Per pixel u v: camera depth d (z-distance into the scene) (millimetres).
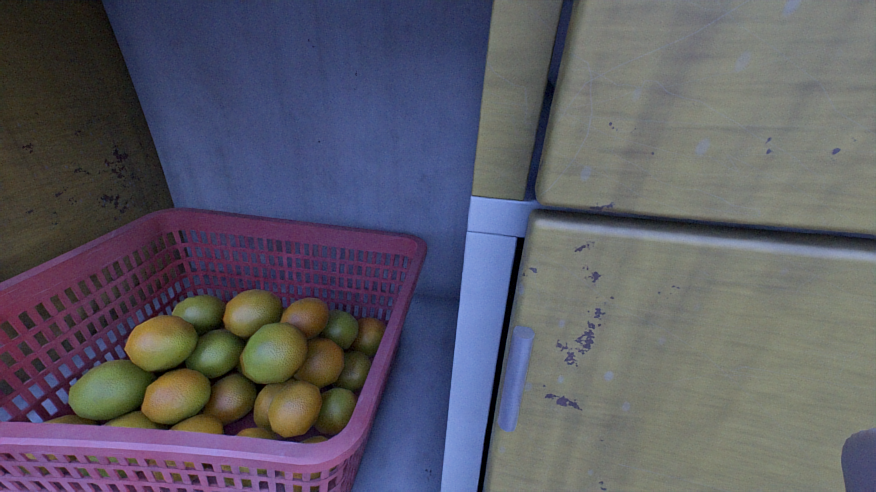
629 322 152
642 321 151
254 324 507
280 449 313
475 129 608
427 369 609
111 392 454
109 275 650
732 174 123
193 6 591
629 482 189
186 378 467
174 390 455
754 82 113
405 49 573
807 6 106
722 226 142
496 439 192
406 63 581
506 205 154
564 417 178
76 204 593
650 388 164
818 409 157
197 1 588
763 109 115
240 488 364
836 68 110
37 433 328
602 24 110
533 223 140
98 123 610
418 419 537
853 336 142
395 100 606
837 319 140
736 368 154
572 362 164
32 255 555
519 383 165
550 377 169
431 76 584
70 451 323
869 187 122
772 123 117
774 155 120
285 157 673
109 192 633
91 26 597
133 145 662
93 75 601
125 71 643
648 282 143
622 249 139
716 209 129
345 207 701
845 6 105
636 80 115
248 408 509
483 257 166
